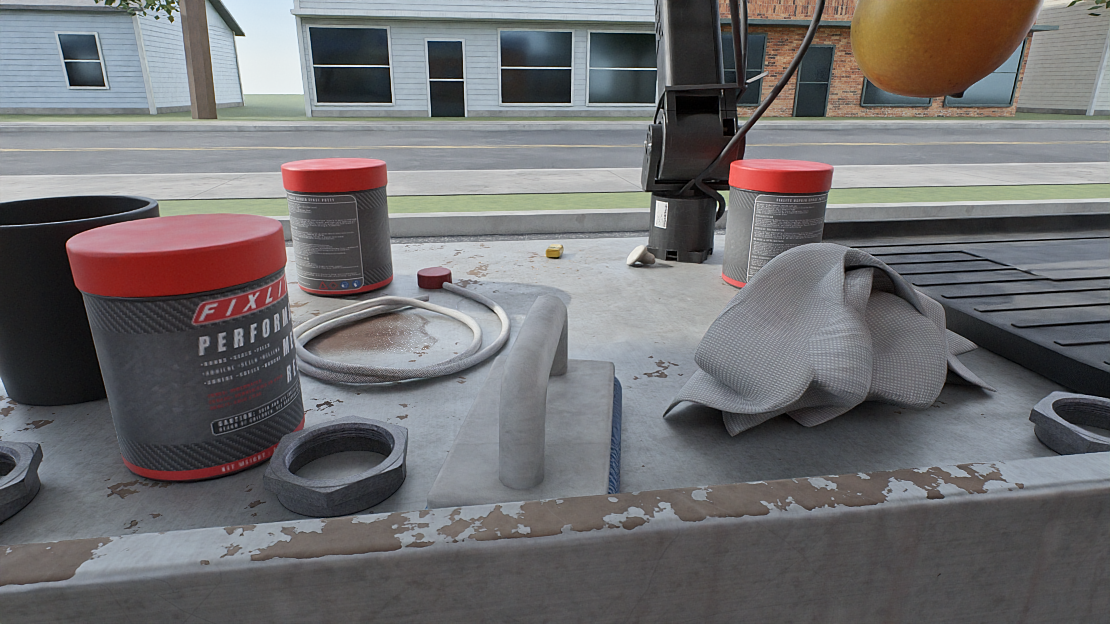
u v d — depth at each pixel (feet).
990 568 0.523
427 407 1.043
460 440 0.796
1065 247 2.029
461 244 2.123
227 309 0.793
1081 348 1.254
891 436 0.964
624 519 0.467
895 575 0.510
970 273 1.762
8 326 0.976
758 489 0.503
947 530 0.503
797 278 1.066
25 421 0.992
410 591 0.447
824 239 2.134
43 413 1.017
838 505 0.486
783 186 1.521
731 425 0.967
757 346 0.928
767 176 1.528
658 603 0.483
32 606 0.408
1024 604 0.543
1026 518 0.511
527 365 0.702
